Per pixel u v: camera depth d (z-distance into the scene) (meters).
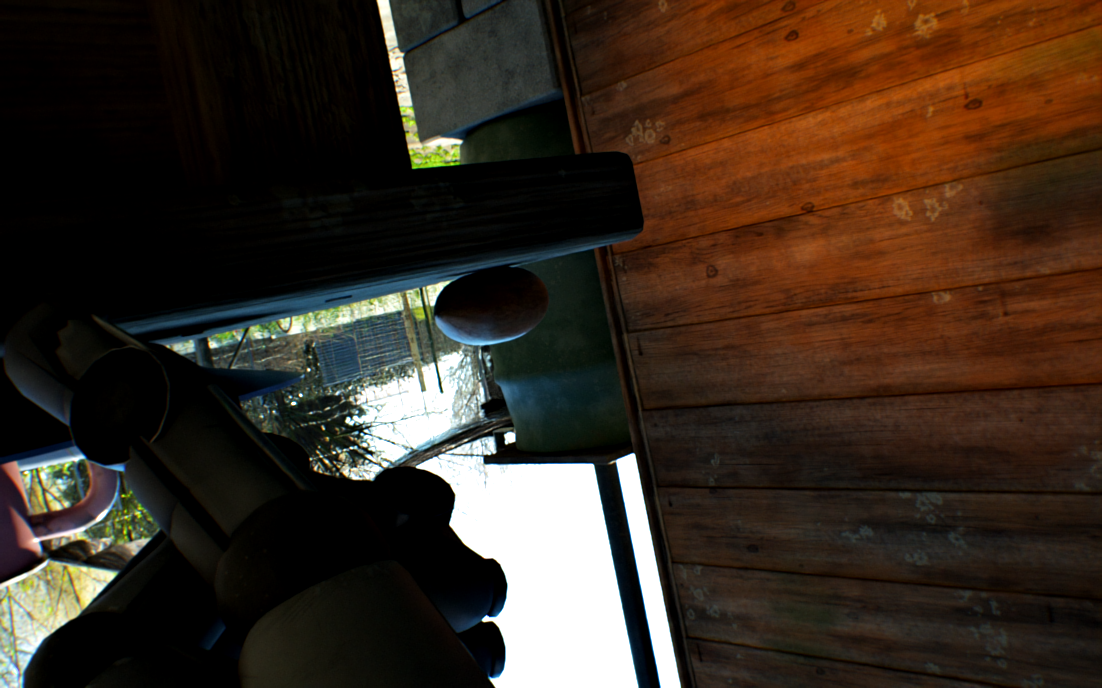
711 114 1.532
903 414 1.395
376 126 0.254
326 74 0.245
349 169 0.247
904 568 1.443
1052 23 1.170
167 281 0.179
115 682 0.115
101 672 0.118
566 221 0.249
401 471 0.172
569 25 1.700
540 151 1.944
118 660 0.119
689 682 1.793
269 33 0.235
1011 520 1.314
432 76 2.096
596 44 1.668
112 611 0.128
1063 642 1.297
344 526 0.124
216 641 0.154
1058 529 1.273
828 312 1.450
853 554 1.499
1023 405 1.274
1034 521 1.293
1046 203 1.210
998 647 1.363
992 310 1.281
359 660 0.111
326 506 0.126
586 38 1.680
